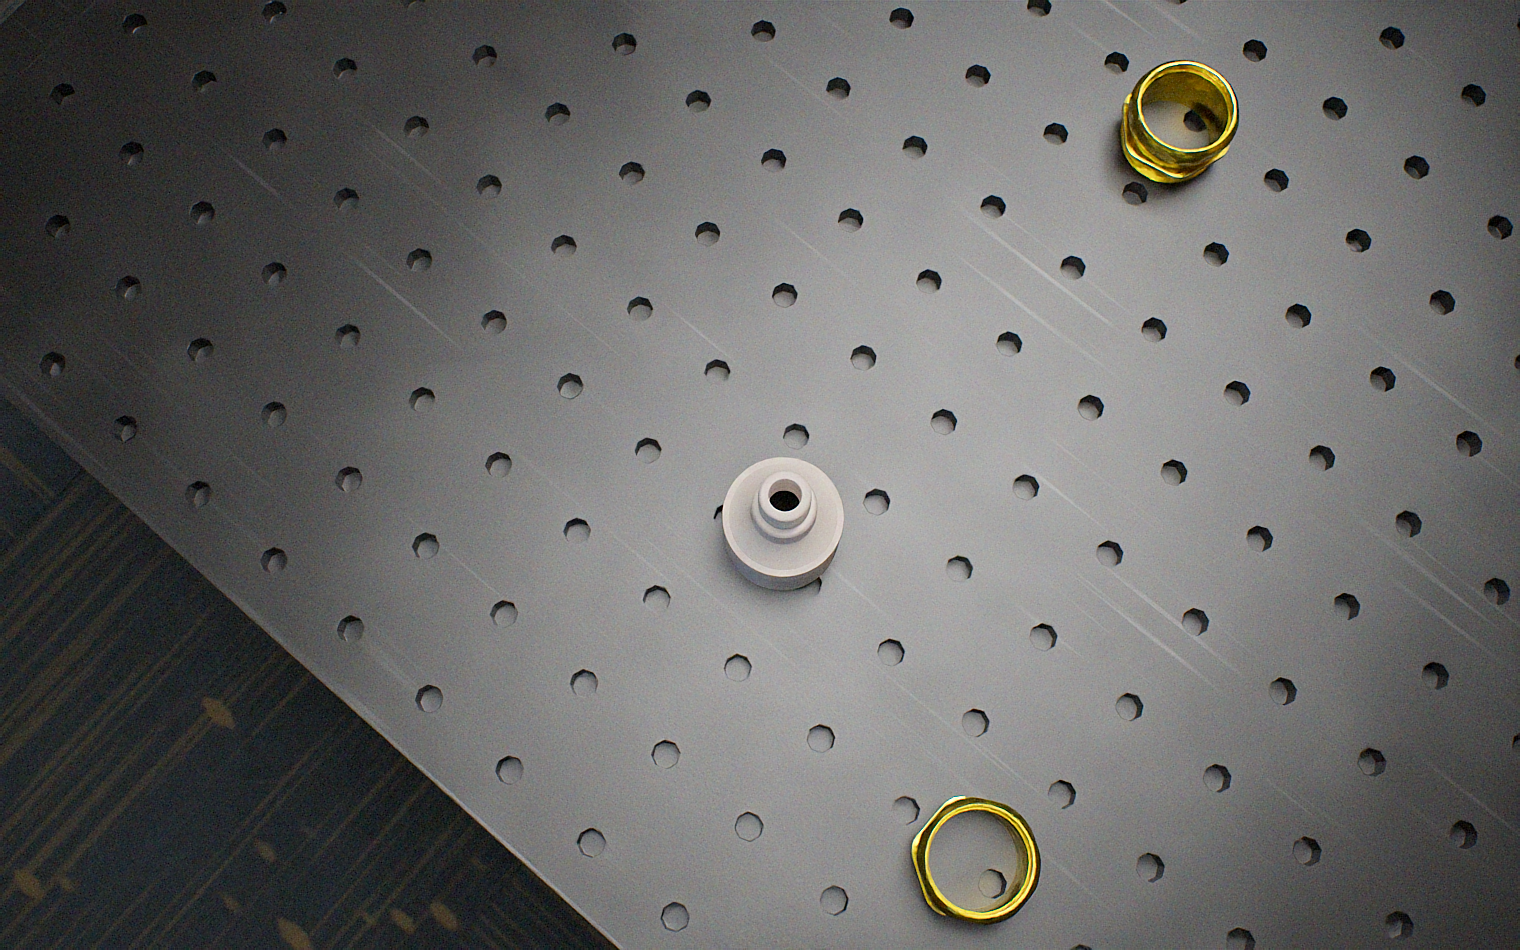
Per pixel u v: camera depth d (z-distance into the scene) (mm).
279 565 729
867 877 684
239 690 1514
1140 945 677
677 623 711
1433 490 726
